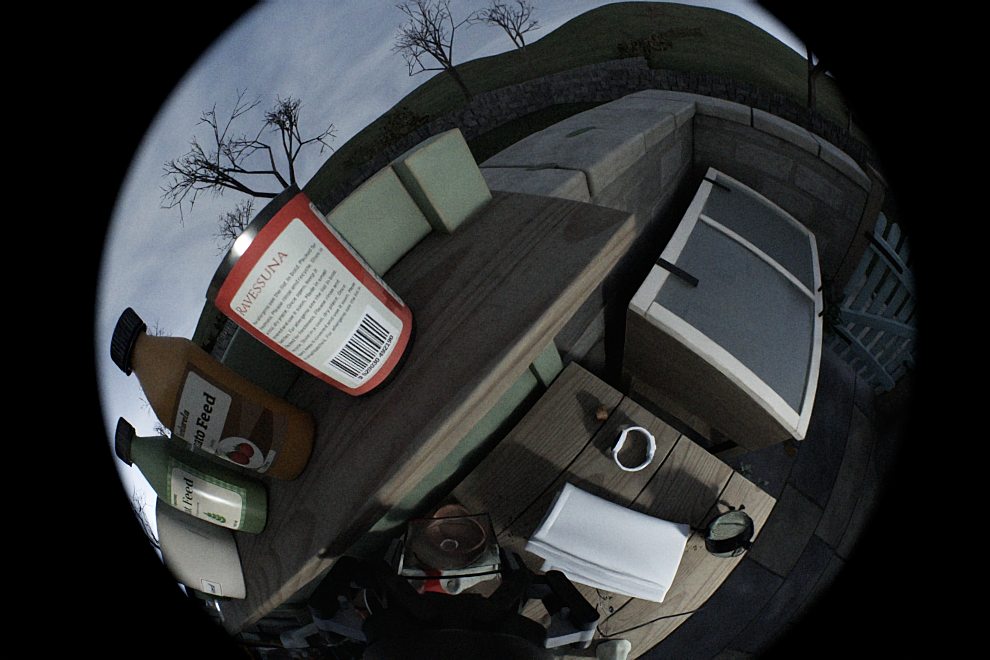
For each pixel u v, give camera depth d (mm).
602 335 817
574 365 484
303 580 78
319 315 90
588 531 263
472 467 506
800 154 305
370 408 129
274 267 68
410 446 107
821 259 486
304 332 87
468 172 181
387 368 128
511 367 120
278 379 169
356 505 96
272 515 107
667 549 217
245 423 84
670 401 896
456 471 466
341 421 133
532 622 61
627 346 669
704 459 295
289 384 179
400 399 125
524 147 526
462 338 132
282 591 63
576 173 351
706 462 290
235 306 61
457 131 154
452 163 168
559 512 289
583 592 243
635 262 744
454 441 118
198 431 54
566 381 472
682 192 849
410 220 201
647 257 810
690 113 527
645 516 264
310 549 84
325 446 126
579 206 162
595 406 425
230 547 79
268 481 129
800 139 249
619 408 406
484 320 133
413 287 179
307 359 96
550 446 415
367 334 113
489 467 430
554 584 94
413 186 171
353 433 124
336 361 105
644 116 480
